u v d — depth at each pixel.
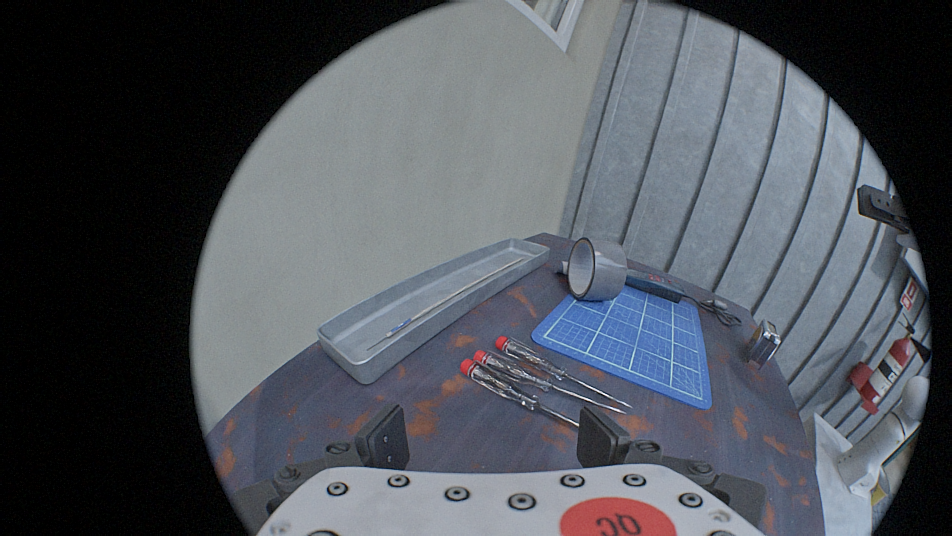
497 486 0.051
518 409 0.215
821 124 0.348
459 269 0.385
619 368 0.280
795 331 0.786
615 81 0.566
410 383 0.207
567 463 0.183
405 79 0.171
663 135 0.637
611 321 0.358
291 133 0.099
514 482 0.054
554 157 0.655
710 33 0.309
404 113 0.213
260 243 0.134
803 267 0.677
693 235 0.789
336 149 0.165
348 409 0.167
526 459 0.179
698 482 0.073
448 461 0.162
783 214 0.624
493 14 0.161
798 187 0.544
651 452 0.084
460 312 0.289
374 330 0.241
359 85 0.127
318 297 0.240
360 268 0.291
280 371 0.163
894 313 0.501
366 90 0.141
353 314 0.229
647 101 0.594
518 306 0.345
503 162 0.471
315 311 0.242
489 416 0.202
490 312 0.320
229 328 0.121
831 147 0.380
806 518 0.145
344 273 0.268
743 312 0.561
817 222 0.569
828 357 0.772
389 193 0.276
